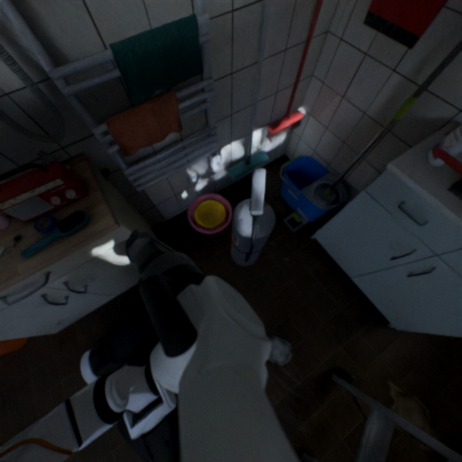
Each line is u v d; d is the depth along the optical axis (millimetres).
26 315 881
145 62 607
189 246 1498
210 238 1518
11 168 719
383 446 828
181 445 121
